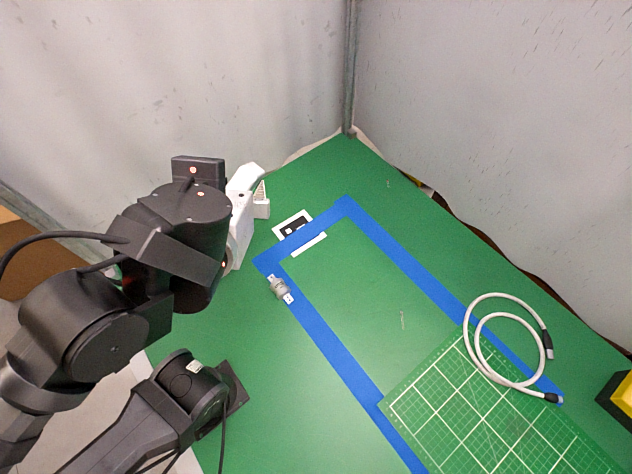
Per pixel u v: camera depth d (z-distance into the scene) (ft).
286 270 2.041
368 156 2.521
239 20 1.560
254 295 1.961
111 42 1.319
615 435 1.555
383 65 2.038
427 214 2.231
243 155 2.262
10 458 0.621
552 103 1.350
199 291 0.867
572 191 1.498
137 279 0.741
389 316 1.876
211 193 0.829
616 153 1.277
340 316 1.883
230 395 1.566
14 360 0.633
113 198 1.814
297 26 1.800
